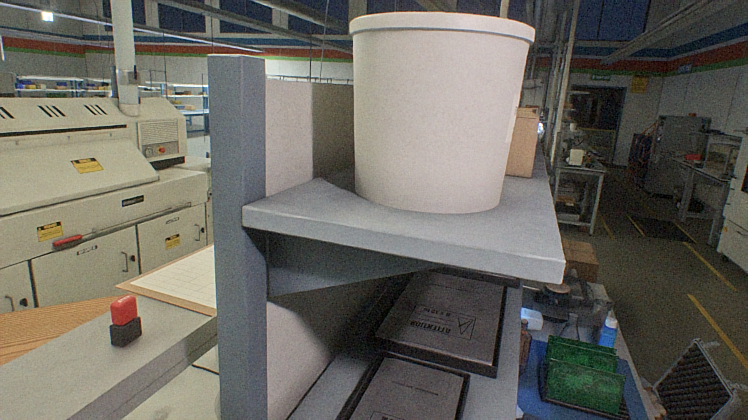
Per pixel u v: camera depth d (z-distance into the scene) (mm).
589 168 5684
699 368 2195
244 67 389
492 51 388
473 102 398
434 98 394
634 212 7168
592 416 1217
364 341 759
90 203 2353
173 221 2949
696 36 9206
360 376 666
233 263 437
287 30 8692
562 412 1226
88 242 2372
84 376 514
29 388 490
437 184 418
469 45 380
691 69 9221
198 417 1133
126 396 476
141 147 2959
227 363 470
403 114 406
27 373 513
